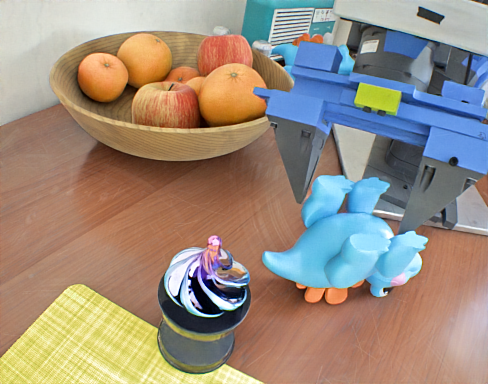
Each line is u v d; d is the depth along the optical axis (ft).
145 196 1.196
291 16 2.146
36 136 1.358
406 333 0.925
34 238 0.980
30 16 1.306
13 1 1.212
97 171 1.254
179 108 1.113
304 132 0.835
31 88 1.494
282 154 0.887
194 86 1.316
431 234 1.270
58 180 1.185
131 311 0.865
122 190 1.200
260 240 1.125
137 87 1.499
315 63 0.800
